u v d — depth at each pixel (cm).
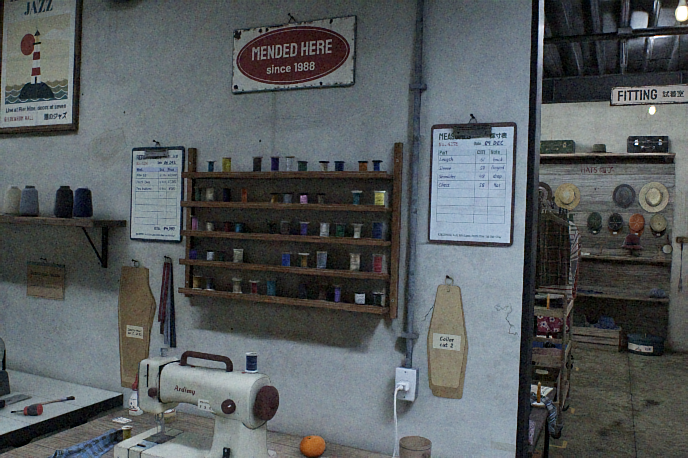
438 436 161.3
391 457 164.1
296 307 179.0
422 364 163.1
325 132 174.7
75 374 217.0
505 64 153.5
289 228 175.5
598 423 418.2
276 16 181.2
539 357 390.8
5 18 230.8
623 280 685.1
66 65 216.9
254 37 183.8
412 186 161.5
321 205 167.0
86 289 214.3
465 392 158.2
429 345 161.8
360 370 170.6
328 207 166.1
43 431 177.5
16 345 230.2
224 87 189.2
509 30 153.0
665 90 468.2
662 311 668.6
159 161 199.3
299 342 178.6
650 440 386.2
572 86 619.0
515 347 152.9
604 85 606.3
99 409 197.3
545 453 338.3
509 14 152.9
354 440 171.5
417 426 163.7
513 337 153.1
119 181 207.5
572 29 464.1
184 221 195.9
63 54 217.5
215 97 190.6
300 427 178.7
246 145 185.9
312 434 177.0
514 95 152.6
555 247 518.0
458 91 158.5
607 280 692.1
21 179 228.3
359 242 162.3
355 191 165.3
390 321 166.8
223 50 189.3
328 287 174.6
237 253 181.4
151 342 202.0
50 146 221.6
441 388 160.6
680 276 657.7
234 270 188.0
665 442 382.9
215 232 181.7
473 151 156.4
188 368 148.9
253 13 184.6
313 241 168.1
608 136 692.6
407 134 164.4
